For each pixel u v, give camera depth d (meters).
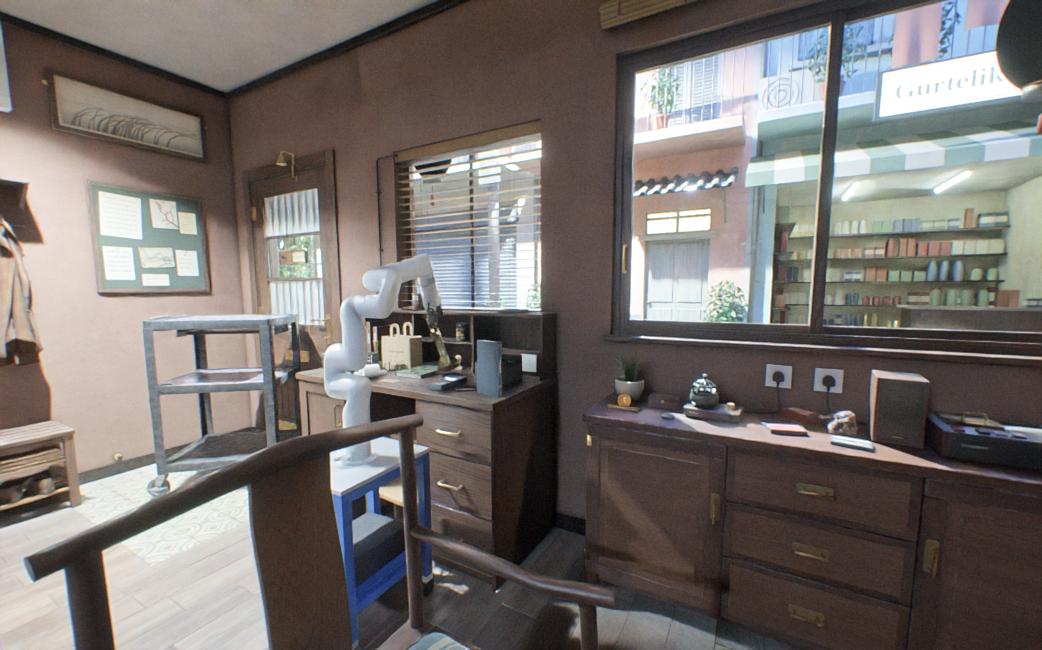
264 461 0.714
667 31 1.760
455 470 1.784
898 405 1.296
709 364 1.802
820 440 1.353
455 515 1.808
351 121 2.718
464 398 1.727
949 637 1.187
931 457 1.215
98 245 2.754
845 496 1.269
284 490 0.762
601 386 2.051
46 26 2.486
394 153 2.579
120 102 2.812
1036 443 1.116
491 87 2.193
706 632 1.556
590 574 1.741
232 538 2.153
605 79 1.903
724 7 1.652
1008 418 1.373
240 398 3.567
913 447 1.292
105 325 2.811
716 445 1.435
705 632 1.556
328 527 0.834
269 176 3.185
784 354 1.663
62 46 2.578
